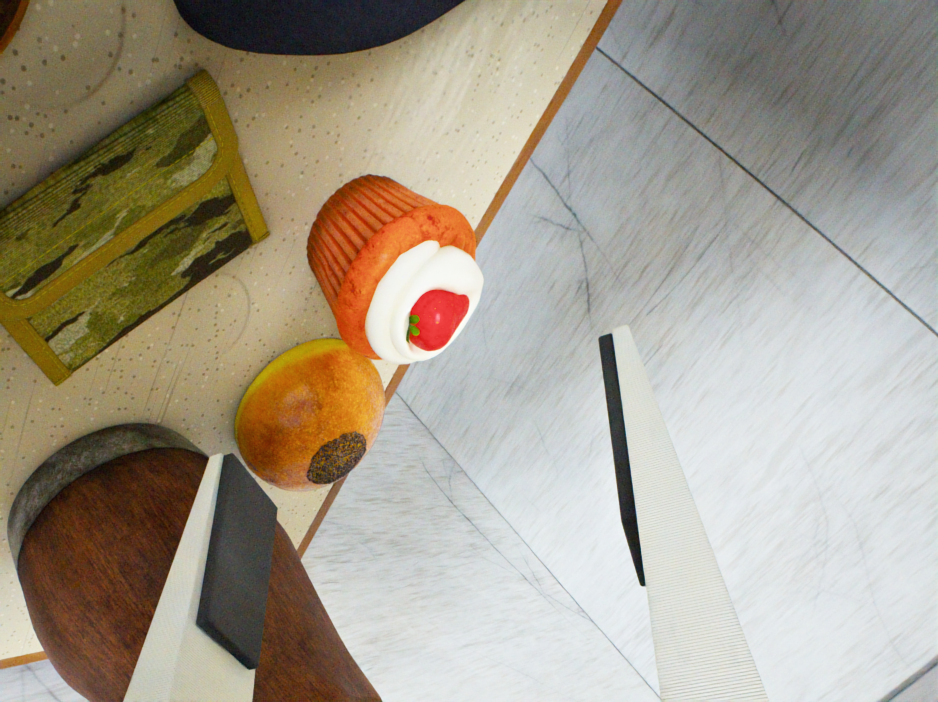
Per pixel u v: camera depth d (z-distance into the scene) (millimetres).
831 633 768
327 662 368
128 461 386
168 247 335
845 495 734
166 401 412
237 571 129
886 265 670
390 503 865
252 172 339
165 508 371
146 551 361
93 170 286
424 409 1007
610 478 873
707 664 83
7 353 336
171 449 402
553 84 397
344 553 771
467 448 980
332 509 805
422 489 916
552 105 408
